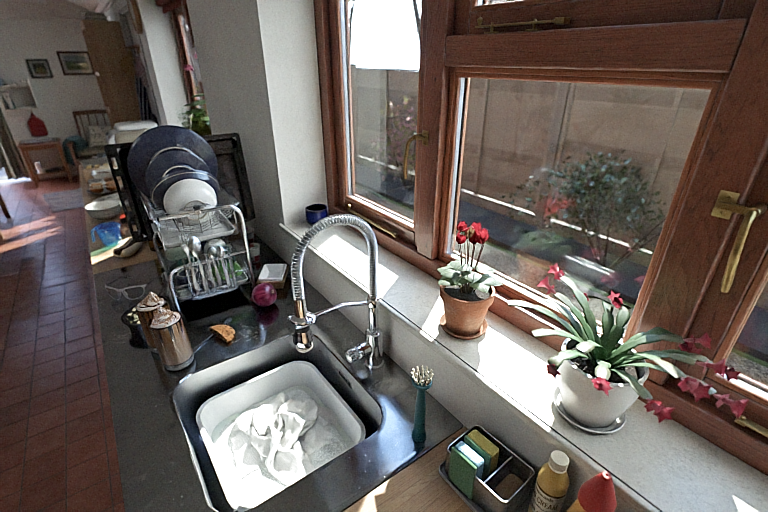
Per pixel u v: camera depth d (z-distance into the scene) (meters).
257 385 1.128
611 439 0.666
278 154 1.399
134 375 1.039
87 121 6.022
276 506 0.736
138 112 3.976
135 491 0.761
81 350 2.484
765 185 0.538
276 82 1.305
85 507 1.616
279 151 1.398
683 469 0.617
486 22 0.817
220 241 1.464
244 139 1.635
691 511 0.560
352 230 1.473
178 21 2.797
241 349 1.132
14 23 5.209
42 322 2.747
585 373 0.630
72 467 1.776
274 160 1.422
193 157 1.333
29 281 3.251
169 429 0.888
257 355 1.150
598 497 0.539
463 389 0.868
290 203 1.498
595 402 0.634
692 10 0.551
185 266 1.151
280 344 1.185
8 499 1.645
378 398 0.969
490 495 0.689
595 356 0.671
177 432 0.881
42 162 5.891
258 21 1.214
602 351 0.636
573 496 0.690
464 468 0.722
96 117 5.965
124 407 0.944
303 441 1.000
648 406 0.516
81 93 5.861
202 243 1.490
